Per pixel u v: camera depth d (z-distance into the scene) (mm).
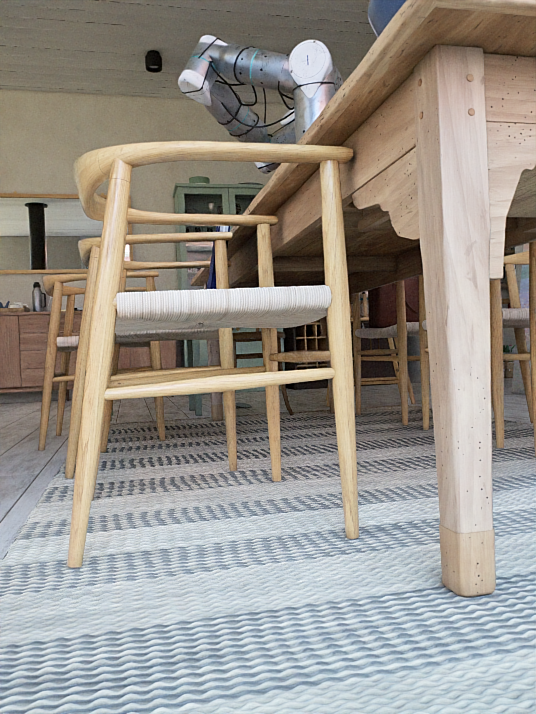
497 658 647
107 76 5443
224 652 685
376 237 2115
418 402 3882
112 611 813
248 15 4566
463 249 797
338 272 1073
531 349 1775
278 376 1060
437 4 701
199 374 1526
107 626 763
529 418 2798
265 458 1962
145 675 641
